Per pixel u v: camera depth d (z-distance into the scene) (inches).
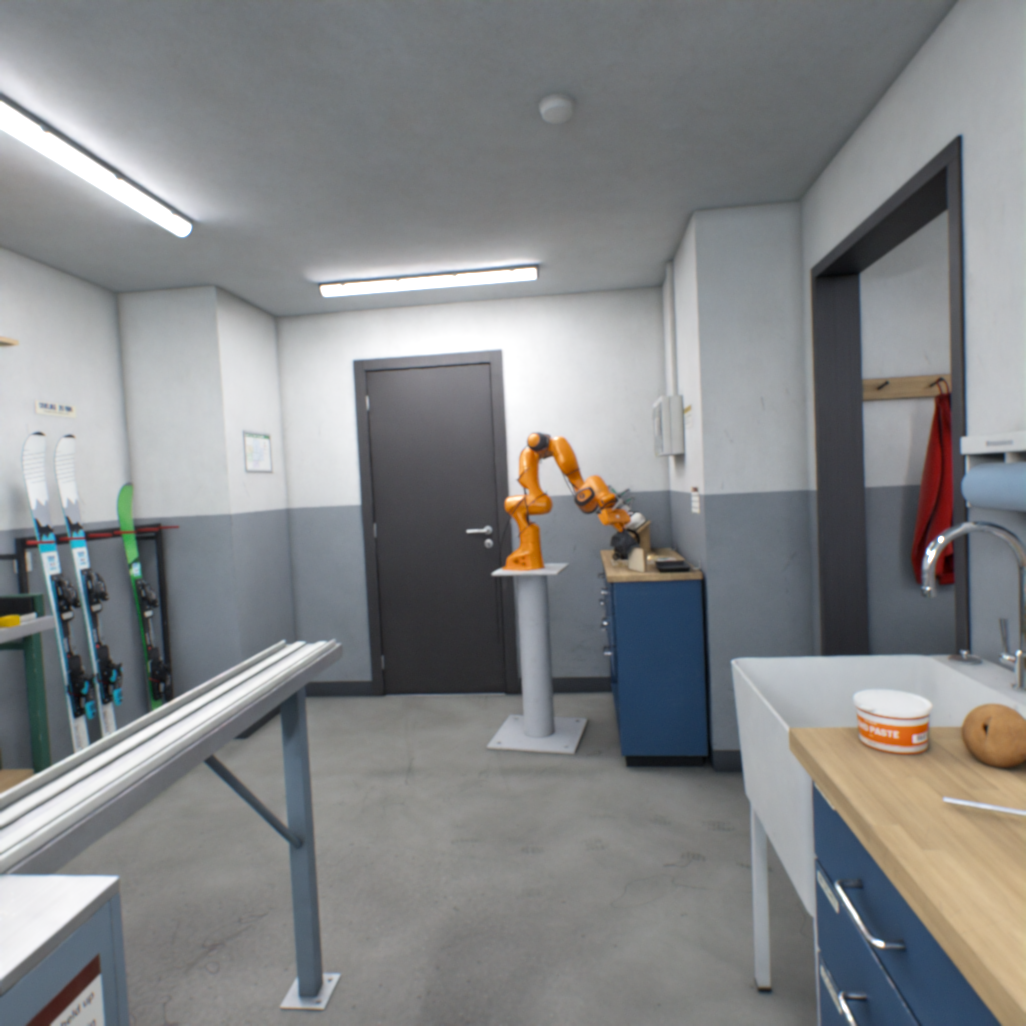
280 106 75.83
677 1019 64.15
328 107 76.48
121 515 128.81
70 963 27.31
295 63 68.39
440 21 63.26
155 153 84.82
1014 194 57.27
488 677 165.11
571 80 73.60
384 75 71.07
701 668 116.91
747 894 82.41
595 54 69.32
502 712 151.52
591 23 64.58
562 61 70.19
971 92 62.70
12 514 112.98
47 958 26.20
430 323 162.18
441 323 161.89
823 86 77.31
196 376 140.35
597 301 157.64
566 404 159.63
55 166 86.94
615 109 79.84
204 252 119.86
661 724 118.15
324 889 87.77
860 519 104.78
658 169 96.07
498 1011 66.17
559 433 160.15
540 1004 66.78
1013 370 58.36
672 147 89.82
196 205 100.44
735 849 92.27
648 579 116.74
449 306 161.47
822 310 103.84
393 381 163.96
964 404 65.62
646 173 97.14
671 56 70.29
